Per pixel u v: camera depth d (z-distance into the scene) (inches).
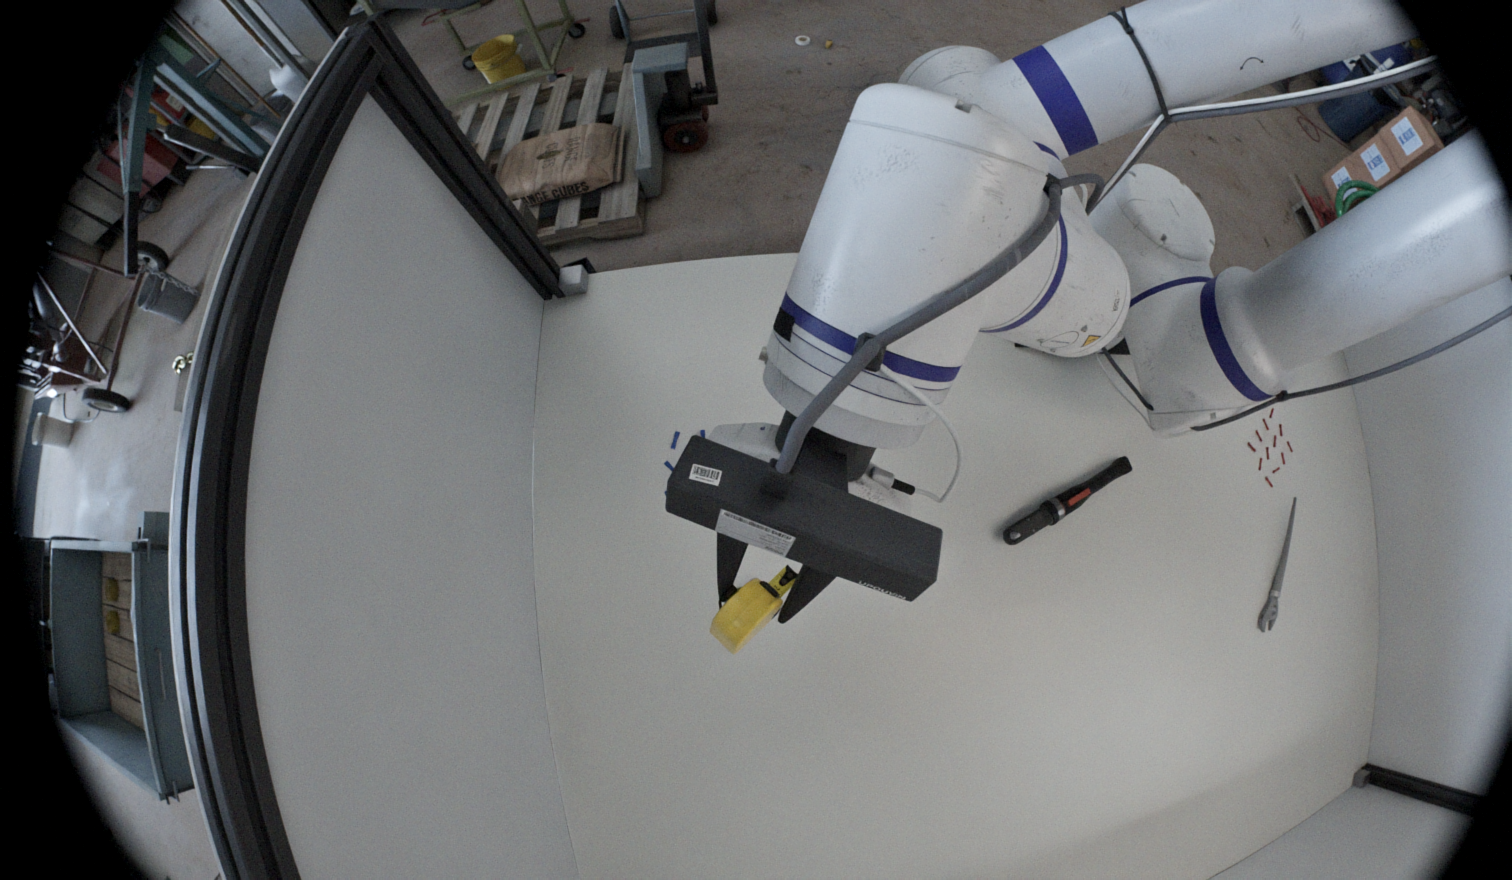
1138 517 28.30
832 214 8.30
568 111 69.79
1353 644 26.22
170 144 65.86
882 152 7.27
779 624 27.37
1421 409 22.01
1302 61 5.60
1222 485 28.65
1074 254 9.20
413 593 16.42
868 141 7.40
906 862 24.85
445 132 15.11
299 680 9.68
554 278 28.55
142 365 67.21
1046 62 9.30
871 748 26.20
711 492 8.51
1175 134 75.29
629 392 29.42
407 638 15.54
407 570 16.24
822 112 72.47
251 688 6.96
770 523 8.51
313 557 11.27
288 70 51.41
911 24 78.10
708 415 29.20
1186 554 27.88
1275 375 14.54
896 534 8.91
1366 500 28.45
